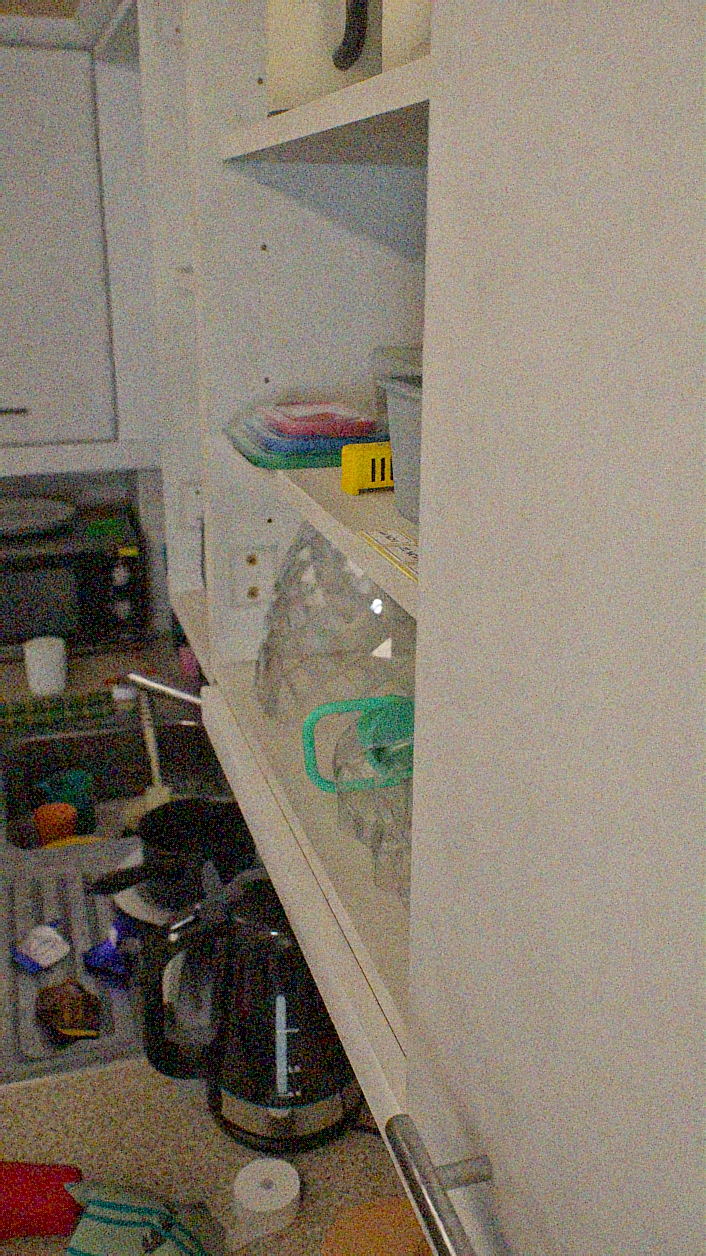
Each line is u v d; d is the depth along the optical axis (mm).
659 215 258
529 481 336
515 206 328
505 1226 414
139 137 2128
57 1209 983
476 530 378
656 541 272
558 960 348
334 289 987
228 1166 1081
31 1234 984
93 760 2022
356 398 1024
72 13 2304
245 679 1030
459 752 413
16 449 2237
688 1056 281
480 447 369
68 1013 1287
